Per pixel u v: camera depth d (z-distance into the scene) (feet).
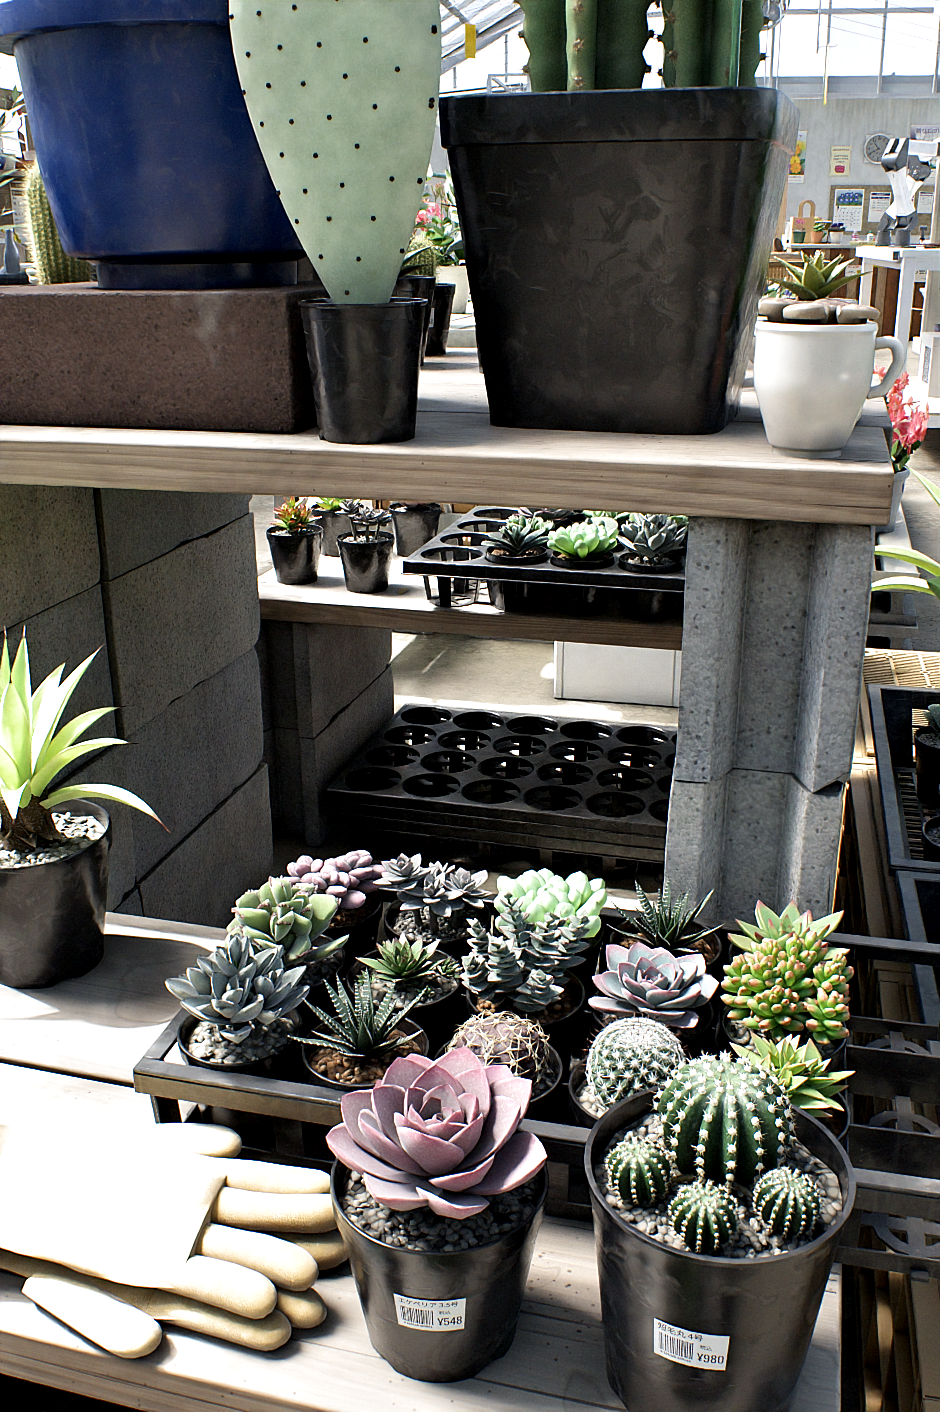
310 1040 2.393
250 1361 2.028
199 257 3.107
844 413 2.643
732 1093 1.835
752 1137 1.809
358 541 6.384
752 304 3.115
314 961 2.784
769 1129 1.828
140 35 2.835
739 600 2.842
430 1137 1.849
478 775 6.740
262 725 6.180
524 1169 1.887
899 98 42.710
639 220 2.814
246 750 6.022
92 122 2.945
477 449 2.822
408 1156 1.883
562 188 2.833
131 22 2.792
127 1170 2.272
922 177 19.186
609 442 2.909
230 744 5.844
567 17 2.911
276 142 2.802
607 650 8.698
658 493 2.695
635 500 2.712
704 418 2.999
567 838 6.312
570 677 8.824
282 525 6.493
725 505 2.666
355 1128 1.979
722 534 2.727
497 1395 1.966
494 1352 2.003
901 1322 2.994
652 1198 1.811
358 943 2.912
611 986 2.524
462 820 6.432
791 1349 1.810
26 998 3.013
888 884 4.495
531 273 2.942
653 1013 2.429
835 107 43.121
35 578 4.234
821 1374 1.995
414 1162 1.896
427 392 3.842
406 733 7.488
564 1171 2.282
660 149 2.733
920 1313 2.722
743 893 3.111
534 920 2.761
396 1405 1.949
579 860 6.614
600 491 2.726
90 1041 2.851
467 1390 1.975
